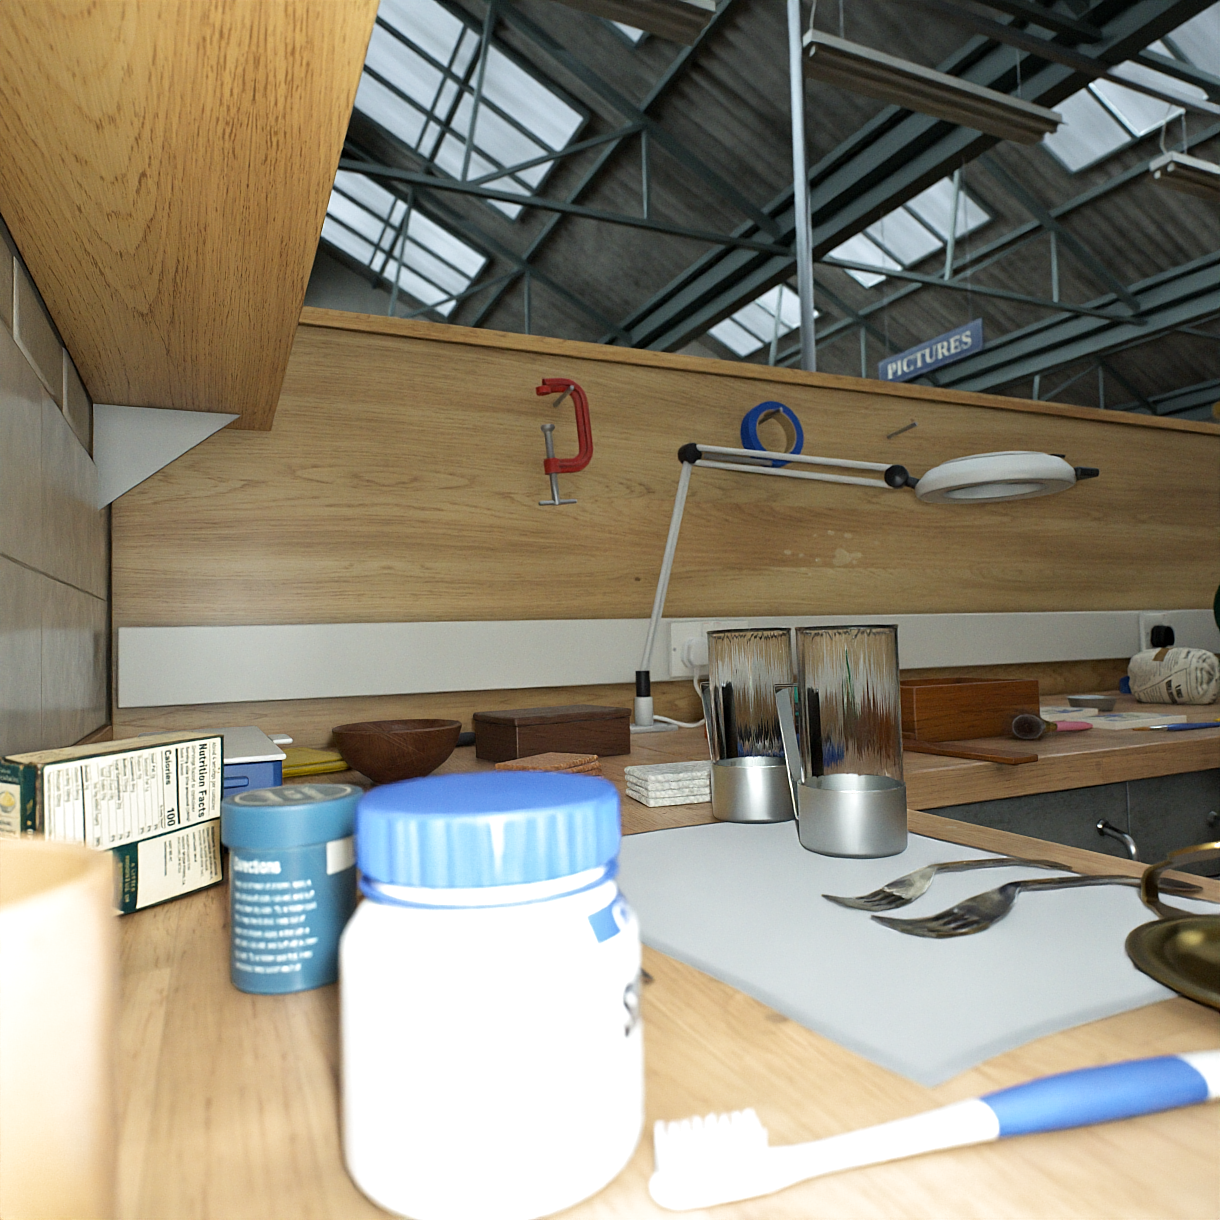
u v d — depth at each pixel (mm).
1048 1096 236
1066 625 1754
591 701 1356
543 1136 203
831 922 410
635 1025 229
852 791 520
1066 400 13796
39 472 663
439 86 7051
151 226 590
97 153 502
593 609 1365
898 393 1642
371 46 6993
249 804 349
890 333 10843
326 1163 231
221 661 1101
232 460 1157
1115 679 1871
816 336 11457
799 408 1553
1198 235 7842
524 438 1331
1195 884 457
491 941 207
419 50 6771
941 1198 210
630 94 6408
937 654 1605
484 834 209
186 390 964
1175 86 6725
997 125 4200
